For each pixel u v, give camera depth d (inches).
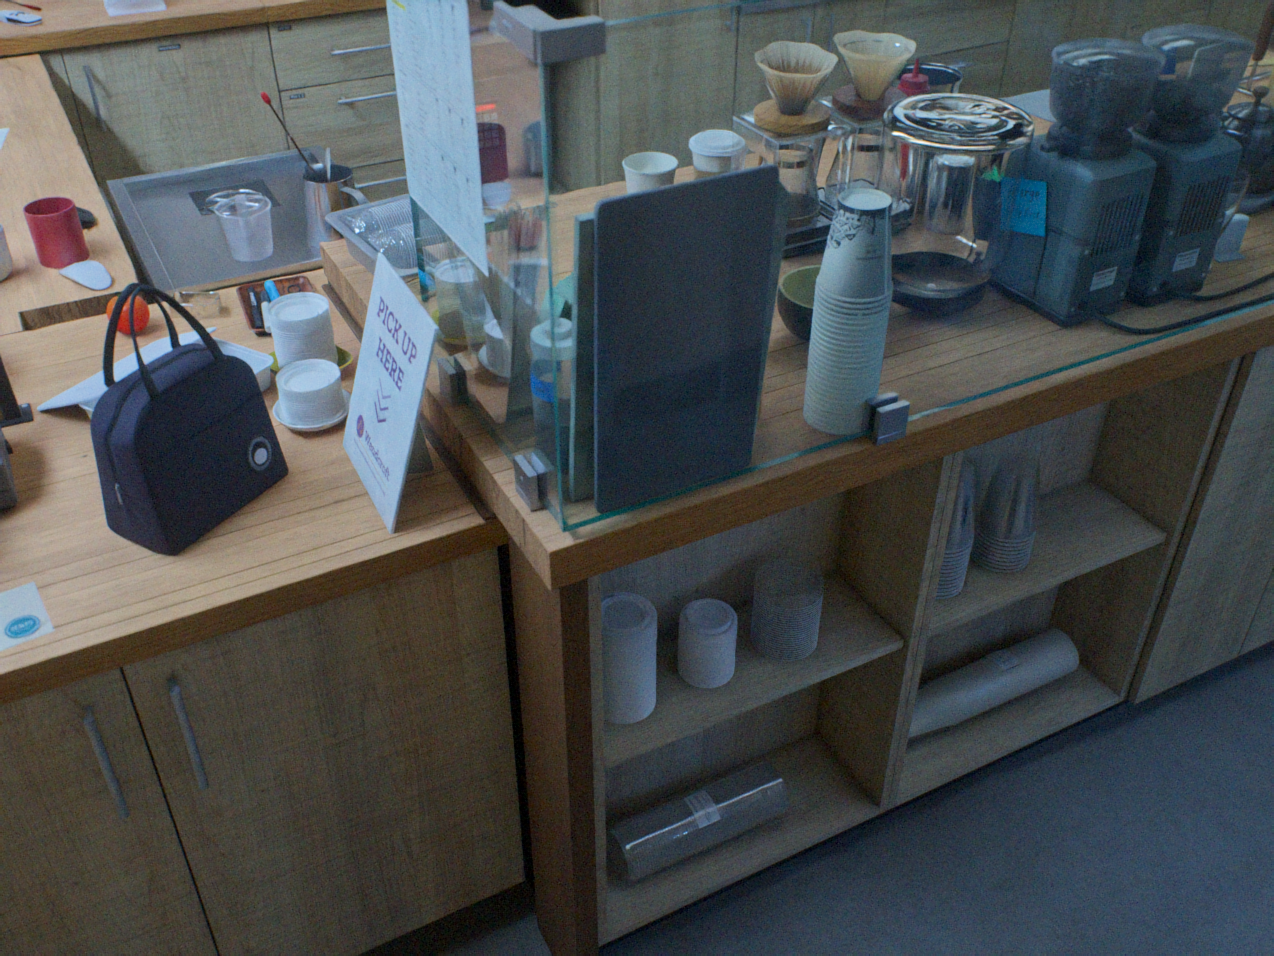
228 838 63.60
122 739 57.00
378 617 60.48
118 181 92.62
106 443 54.70
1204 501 79.24
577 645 58.00
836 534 76.54
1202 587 85.49
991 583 77.54
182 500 56.85
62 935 61.69
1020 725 87.97
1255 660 99.91
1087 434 83.85
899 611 73.06
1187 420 77.64
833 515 75.40
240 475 59.64
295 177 95.28
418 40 52.13
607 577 68.70
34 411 67.65
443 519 59.69
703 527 56.52
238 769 61.40
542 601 58.31
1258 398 75.51
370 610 60.00
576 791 63.99
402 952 78.49
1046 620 94.68
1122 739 93.01
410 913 74.17
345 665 61.12
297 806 64.76
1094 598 89.75
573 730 61.22
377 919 72.96
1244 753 91.93
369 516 59.89
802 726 86.29
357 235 76.63
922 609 71.75
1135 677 89.38
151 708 56.85
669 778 81.92
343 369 70.19
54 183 93.76
